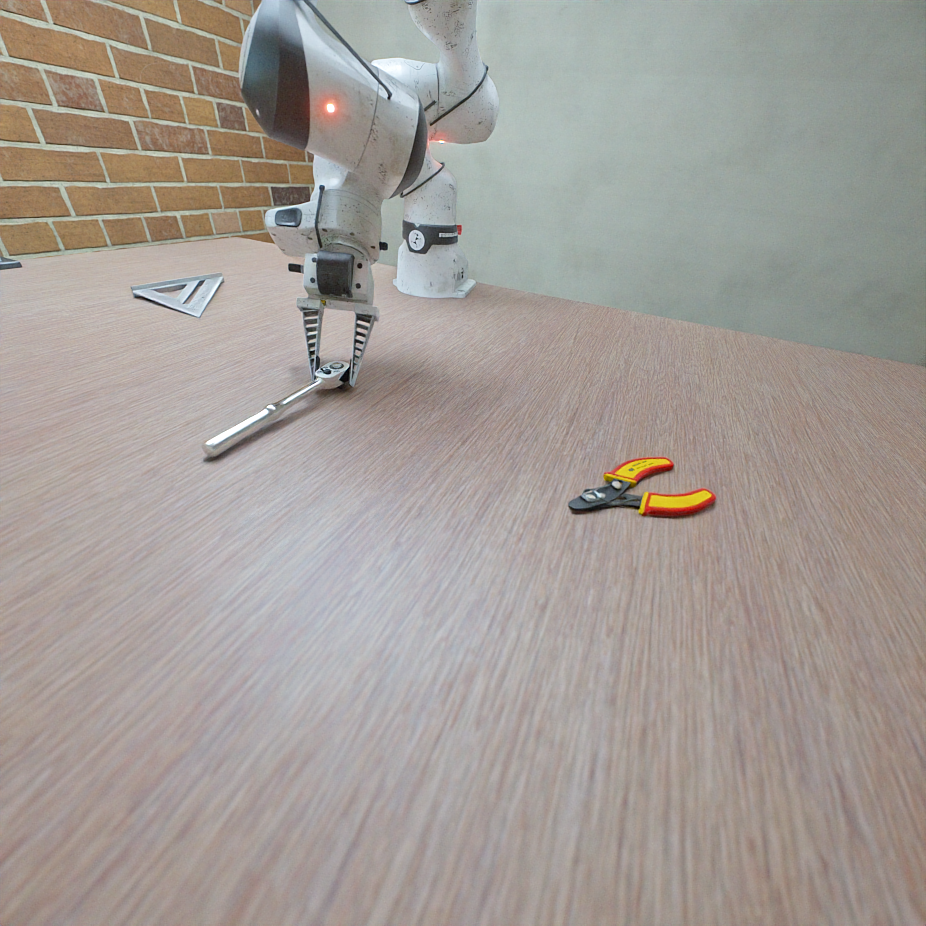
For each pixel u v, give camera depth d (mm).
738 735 224
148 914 155
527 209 1558
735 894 173
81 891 158
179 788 186
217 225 1408
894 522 390
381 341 663
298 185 1672
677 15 1163
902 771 217
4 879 159
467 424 472
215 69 1263
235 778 191
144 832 173
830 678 256
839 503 408
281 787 189
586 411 523
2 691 212
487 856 176
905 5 1016
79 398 446
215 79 1271
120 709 209
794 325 1436
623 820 190
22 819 173
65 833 171
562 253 1591
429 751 206
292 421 445
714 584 310
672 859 181
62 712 206
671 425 512
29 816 174
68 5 940
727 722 230
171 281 778
